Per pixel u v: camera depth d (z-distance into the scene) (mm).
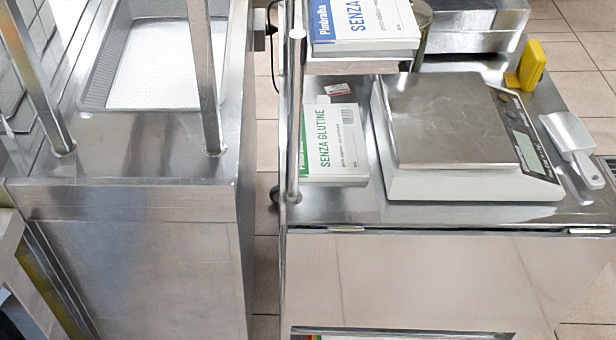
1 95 1068
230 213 926
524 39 1210
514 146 907
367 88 1133
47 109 950
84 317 1277
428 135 895
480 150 864
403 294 1025
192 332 1299
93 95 1204
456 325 1096
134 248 1032
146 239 1005
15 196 931
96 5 1410
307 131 1034
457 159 855
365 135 1038
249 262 1392
